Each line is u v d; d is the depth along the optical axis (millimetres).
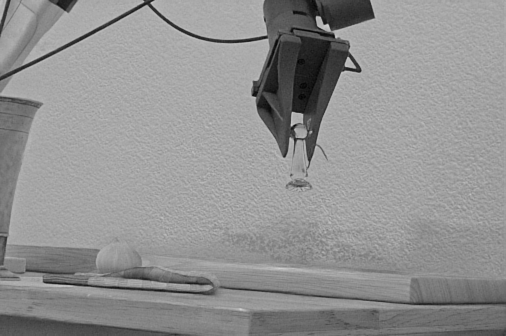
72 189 2127
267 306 1128
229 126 1987
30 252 1665
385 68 1865
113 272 1376
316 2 1492
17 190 2185
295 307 1145
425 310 1361
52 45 2172
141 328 1115
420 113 1832
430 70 1830
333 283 1447
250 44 1980
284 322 1110
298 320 1131
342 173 1885
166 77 2053
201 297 1223
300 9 1480
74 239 2117
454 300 1493
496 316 1537
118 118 2093
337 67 1416
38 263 1657
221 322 1076
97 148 2109
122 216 2073
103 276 1386
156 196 2044
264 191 1948
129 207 2068
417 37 1844
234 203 1972
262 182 1951
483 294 1569
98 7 2131
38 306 1172
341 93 1897
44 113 2169
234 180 1975
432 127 1821
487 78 1787
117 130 2092
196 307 1089
